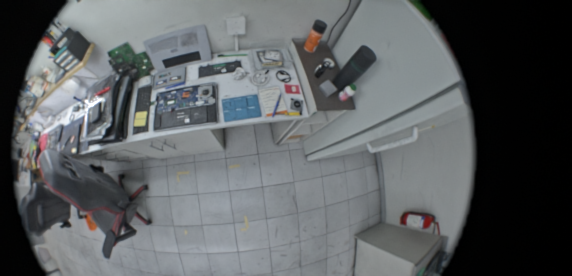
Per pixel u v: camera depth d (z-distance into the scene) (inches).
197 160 55.93
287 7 19.18
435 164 24.43
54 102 22.82
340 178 54.70
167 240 50.77
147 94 28.36
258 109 27.65
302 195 53.82
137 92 28.53
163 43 23.81
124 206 34.35
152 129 27.20
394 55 12.31
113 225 36.17
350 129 27.75
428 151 27.45
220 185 54.50
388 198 48.07
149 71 29.63
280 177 54.95
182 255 49.85
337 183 54.39
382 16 10.79
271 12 20.48
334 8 17.72
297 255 49.91
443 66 5.21
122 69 24.98
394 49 11.84
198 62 29.44
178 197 53.68
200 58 28.60
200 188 54.29
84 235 48.78
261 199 53.70
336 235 50.88
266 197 53.80
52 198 25.72
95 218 35.90
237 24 21.67
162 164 55.66
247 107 27.58
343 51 23.44
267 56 28.40
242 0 17.68
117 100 24.43
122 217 35.51
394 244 30.78
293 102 27.75
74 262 44.24
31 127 22.65
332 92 23.49
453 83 4.63
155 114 27.35
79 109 28.35
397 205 42.21
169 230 51.50
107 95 21.78
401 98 13.65
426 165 28.51
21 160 25.73
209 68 29.05
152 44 23.09
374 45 15.27
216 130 39.92
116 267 46.97
